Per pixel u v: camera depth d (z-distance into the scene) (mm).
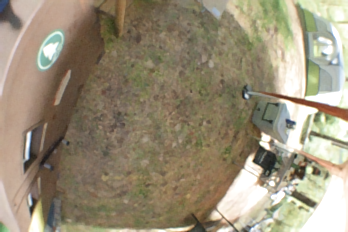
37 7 67
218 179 1708
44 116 289
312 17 2873
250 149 1927
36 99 210
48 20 122
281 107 1343
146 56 948
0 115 75
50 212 564
